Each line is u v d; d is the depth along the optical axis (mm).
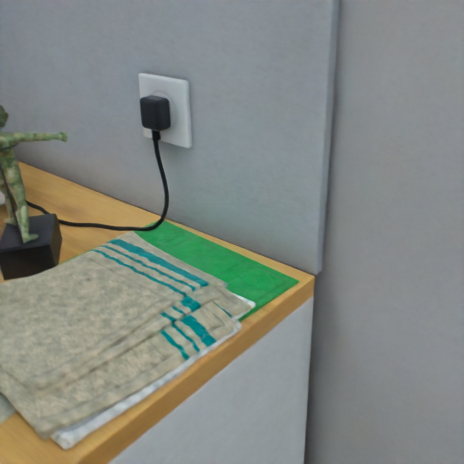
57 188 895
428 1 467
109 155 823
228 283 626
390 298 602
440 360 589
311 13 524
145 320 516
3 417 455
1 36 902
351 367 677
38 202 847
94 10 727
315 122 565
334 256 632
